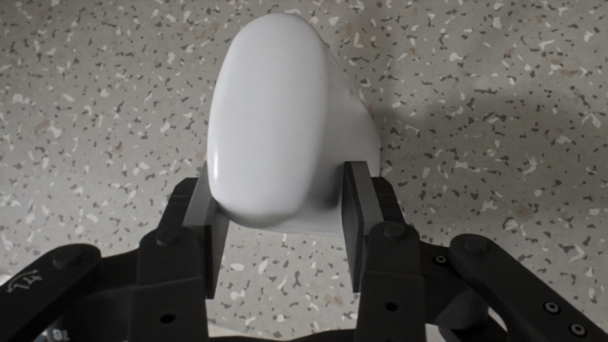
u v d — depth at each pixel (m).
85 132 0.271
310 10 0.271
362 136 0.192
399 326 0.088
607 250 0.221
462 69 0.251
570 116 0.238
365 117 0.206
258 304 0.235
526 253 0.225
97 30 0.286
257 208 0.129
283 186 0.129
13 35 0.293
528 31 0.252
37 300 0.094
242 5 0.278
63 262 0.102
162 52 0.277
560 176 0.232
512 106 0.243
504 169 0.236
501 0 0.258
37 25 0.293
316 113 0.135
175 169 0.258
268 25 0.141
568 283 0.220
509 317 0.103
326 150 0.142
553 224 0.227
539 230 0.227
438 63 0.254
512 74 0.247
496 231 0.229
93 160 0.266
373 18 0.265
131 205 0.256
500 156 0.238
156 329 0.083
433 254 0.125
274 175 0.128
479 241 0.120
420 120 0.247
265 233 0.243
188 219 0.123
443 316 0.121
